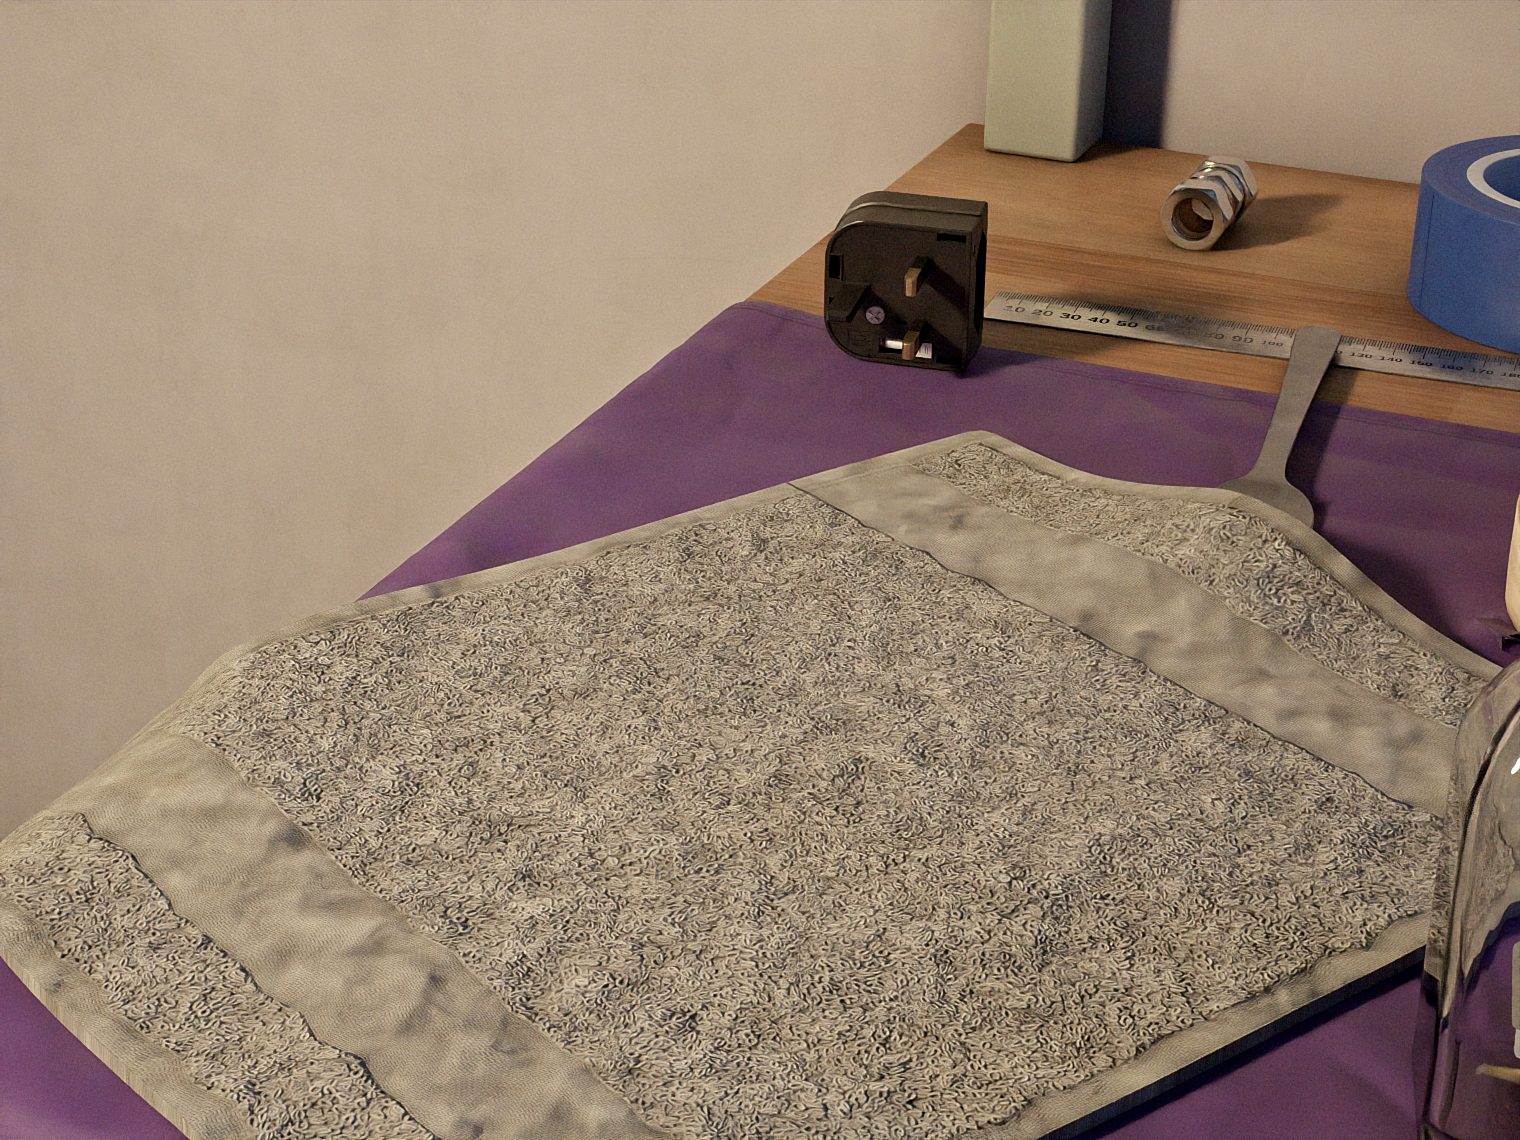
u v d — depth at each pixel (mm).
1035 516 843
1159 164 1174
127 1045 595
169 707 748
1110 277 1049
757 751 715
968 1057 599
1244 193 1094
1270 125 1179
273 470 1449
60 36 1398
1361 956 636
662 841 675
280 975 619
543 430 1376
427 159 1343
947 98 1230
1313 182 1156
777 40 1250
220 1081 581
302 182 1375
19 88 1419
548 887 656
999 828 682
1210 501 819
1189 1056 601
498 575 801
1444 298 1004
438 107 1330
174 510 1485
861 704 738
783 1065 595
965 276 942
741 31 1255
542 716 729
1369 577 822
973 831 681
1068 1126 580
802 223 1280
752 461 889
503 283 1353
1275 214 1118
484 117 1322
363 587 1456
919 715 733
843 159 1260
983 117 1227
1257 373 966
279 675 739
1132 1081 592
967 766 710
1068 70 1156
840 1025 608
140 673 1537
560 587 796
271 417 1437
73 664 1554
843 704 738
